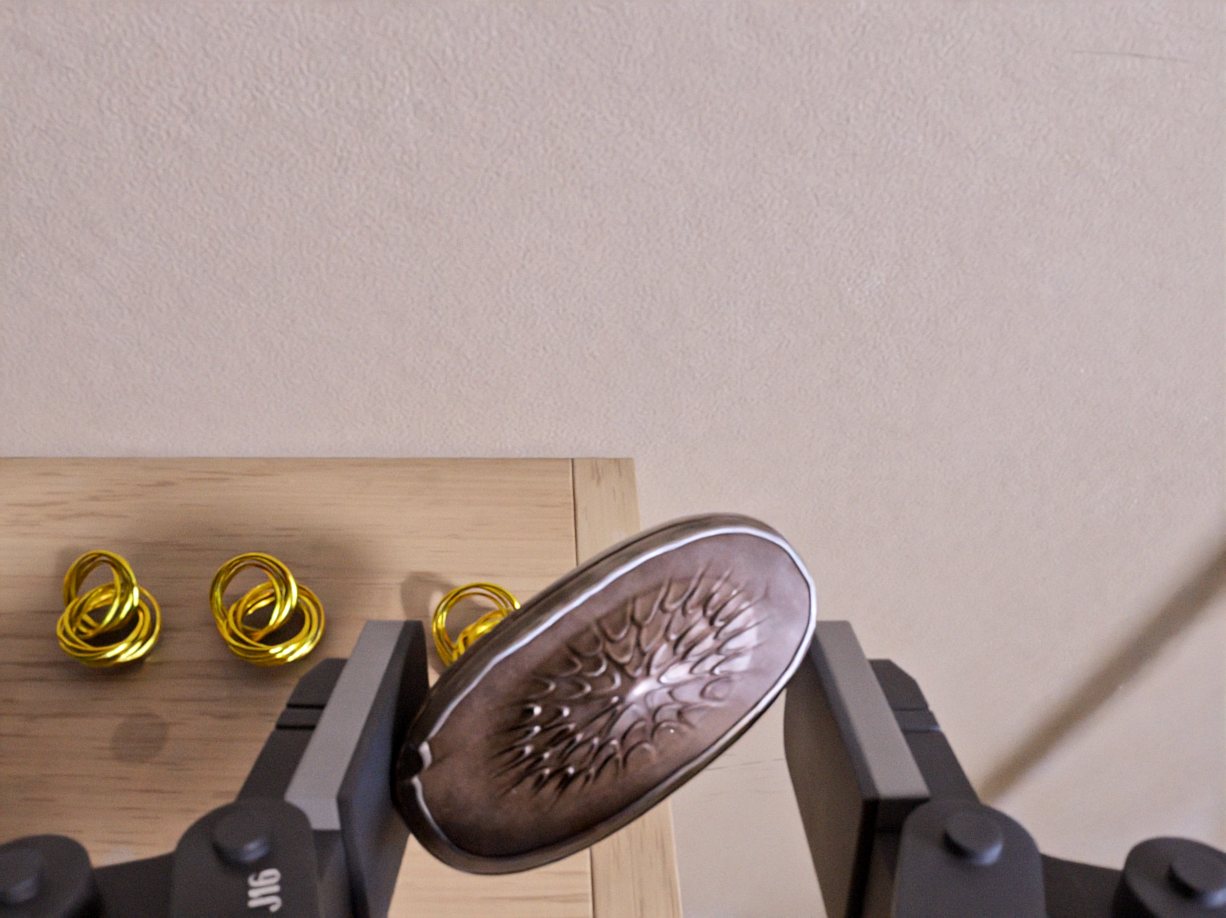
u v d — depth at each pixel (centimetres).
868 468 27.8
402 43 17.6
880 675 11.3
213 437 25.2
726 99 18.8
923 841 7.9
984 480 28.6
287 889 7.4
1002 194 20.8
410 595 22.7
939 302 23.1
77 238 20.2
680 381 24.7
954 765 9.6
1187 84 18.9
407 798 10.0
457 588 21.4
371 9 17.0
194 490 24.5
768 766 43.7
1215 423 27.2
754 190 20.5
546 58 18.0
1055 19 17.8
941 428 26.7
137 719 20.0
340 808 8.7
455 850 9.7
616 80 18.4
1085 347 24.6
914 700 10.8
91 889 7.5
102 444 25.2
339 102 18.4
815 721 10.7
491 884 18.2
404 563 23.4
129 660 20.6
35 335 22.2
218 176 19.4
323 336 22.8
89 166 19.0
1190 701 42.0
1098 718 42.5
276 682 20.9
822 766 10.3
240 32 17.1
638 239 21.3
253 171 19.4
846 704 10.1
